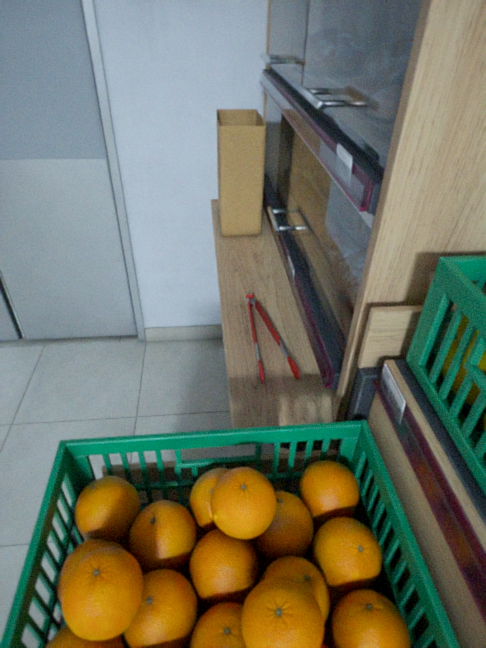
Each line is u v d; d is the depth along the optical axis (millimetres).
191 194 1568
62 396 1683
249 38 1294
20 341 1942
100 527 509
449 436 445
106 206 1595
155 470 664
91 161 1493
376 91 756
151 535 488
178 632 429
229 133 1075
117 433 1546
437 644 397
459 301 408
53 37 1271
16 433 1538
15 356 1862
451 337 433
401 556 470
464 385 410
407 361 520
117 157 1459
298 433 566
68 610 386
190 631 445
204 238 1680
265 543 502
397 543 485
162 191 1552
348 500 538
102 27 1244
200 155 1488
